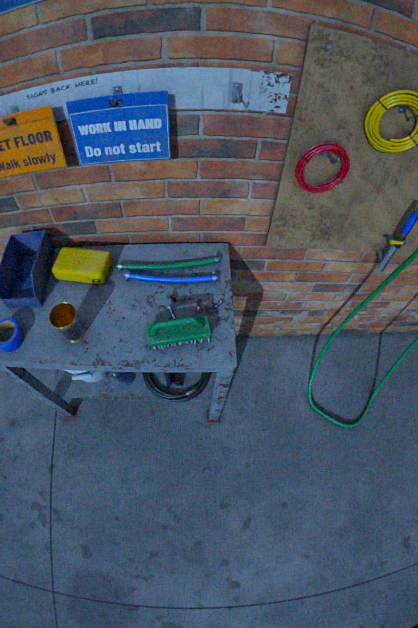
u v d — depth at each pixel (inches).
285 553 49.98
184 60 23.86
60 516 52.54
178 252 44.72
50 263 43.01
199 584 46.83
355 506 54.14
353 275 53.60
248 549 50.74
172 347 37.81
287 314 65.08
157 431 62.79
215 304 40.73
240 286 56.40
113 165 34.45
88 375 50.89
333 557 48.72
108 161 31.95
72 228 42.95
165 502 55.59
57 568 46.40
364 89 24.49
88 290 41.51
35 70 22.57
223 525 53.40
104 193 38.03
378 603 41.17
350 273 53.11
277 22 20.00
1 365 37.76
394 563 46.05
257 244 47.12
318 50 21.59
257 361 70.64
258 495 56.44
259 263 50.98
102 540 50.78
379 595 42.29
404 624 36.36
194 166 35.21
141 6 18.54
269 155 33.76
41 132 27.63
